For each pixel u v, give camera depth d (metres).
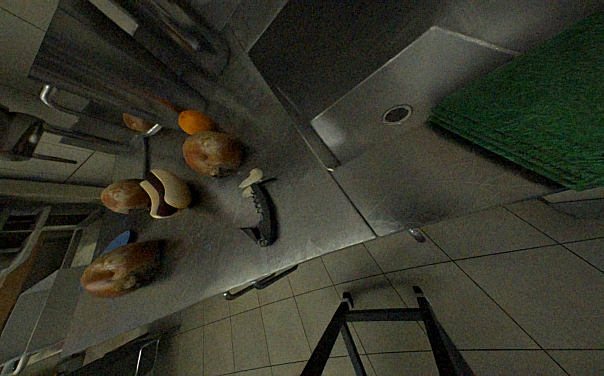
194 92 0.378
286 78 0.414
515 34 0.333
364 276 0.877
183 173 0.362
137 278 0.278
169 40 0.332
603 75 0.099
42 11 0.372
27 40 0.397
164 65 0.339
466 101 0.123
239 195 0.250
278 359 1.000
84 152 0.637
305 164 0.201
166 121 0.365
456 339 0.695
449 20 0.405
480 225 0.729
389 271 0.831
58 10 0.242
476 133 0.120
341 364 0.851
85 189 0.733
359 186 0.159
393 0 0.364
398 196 0.141
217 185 0.288
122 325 0.295
